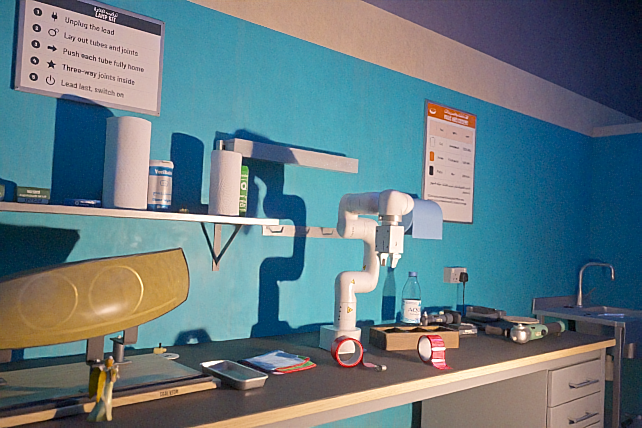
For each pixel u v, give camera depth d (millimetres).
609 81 4255
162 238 1912
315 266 2358
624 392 3813
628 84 4490
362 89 2535
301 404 1344
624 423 3445
